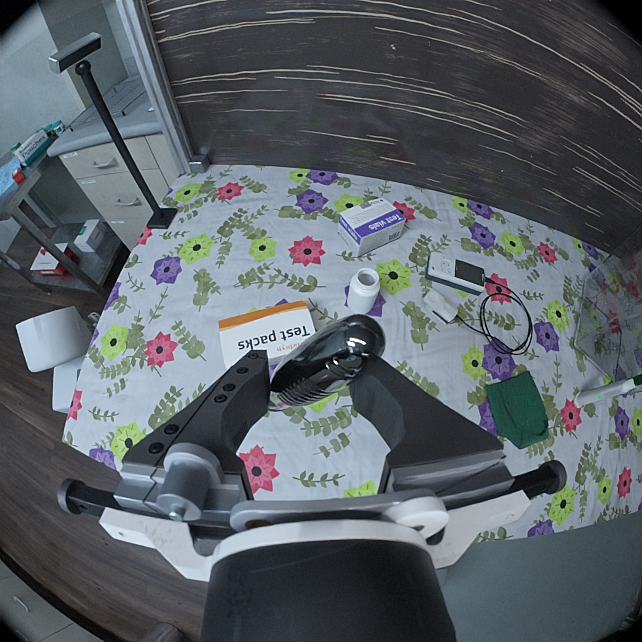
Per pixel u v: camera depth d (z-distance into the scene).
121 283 0.526
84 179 0.789
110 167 0.745
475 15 0.240
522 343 0.477
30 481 0.952
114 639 0.654
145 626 0.729
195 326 0.489
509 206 0.602
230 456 0.081
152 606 0.787
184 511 0.057
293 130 0.551
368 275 0.465
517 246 0.575
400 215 0.516
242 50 0.376
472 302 0.514
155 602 0.799
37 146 0.652
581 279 0.549
